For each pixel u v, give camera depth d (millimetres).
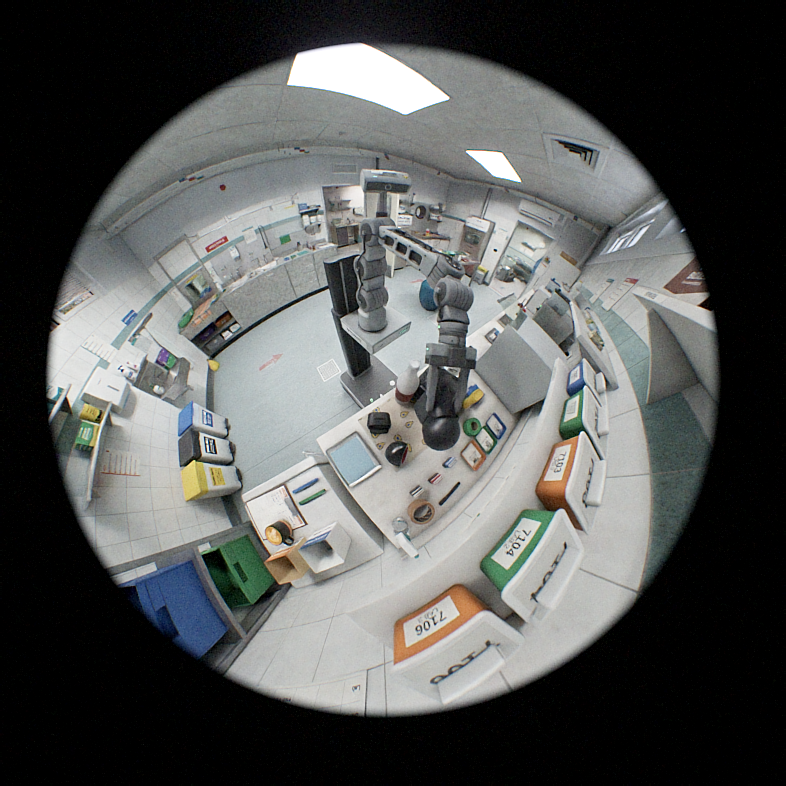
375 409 675
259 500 456
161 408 574
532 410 599
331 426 1490
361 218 4103
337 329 944
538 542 59
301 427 1460
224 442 1147
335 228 3675
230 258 1290
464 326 276
